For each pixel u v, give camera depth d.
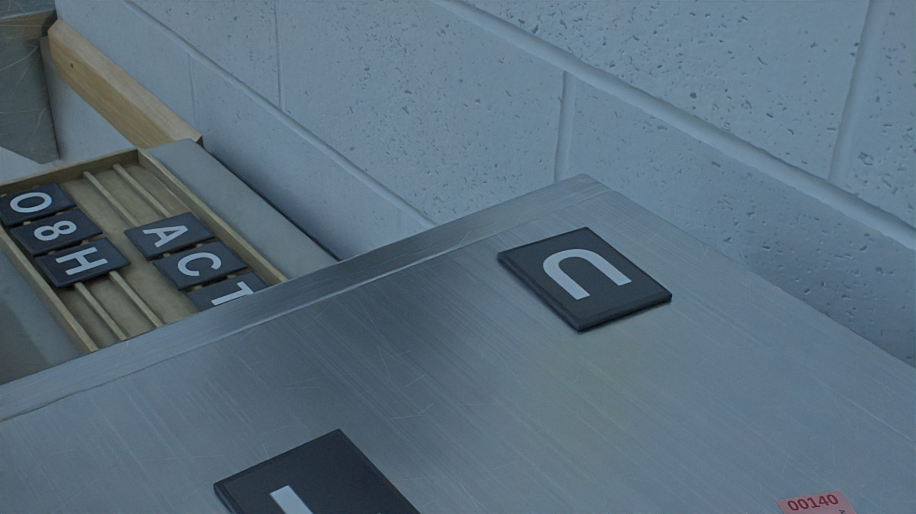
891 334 0.614
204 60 1.229
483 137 0.859
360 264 0.545
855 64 0.579
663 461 0.439
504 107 0.827
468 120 0.868
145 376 0.469
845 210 0.613
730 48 0.641
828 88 0.597
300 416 0.452
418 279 0.536
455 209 0.922
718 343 0.503
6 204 1.107
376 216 1.031
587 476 0.430
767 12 0.613
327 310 0.513
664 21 0.675
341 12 0.968
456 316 0.513
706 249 0.568
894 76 0.563
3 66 1.670
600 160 0.760
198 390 0.463
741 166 0.662
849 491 0.429
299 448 0.432
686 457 0.441
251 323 0.503
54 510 0.405
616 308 0.517
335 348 0.490
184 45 1.260
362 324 0.505
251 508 0.405
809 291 0.650
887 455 0.446
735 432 0.454
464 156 0.888
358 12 0.947
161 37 1.306
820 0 0.584
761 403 0.470
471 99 0.856
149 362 0.477
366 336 0.498
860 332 0.630
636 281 0.536
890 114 0.572
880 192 0.591
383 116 0.967
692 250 0.567
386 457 0.435
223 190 1.176
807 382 0.483
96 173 1.184
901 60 0.558
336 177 1.069
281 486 0.415
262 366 0.478
